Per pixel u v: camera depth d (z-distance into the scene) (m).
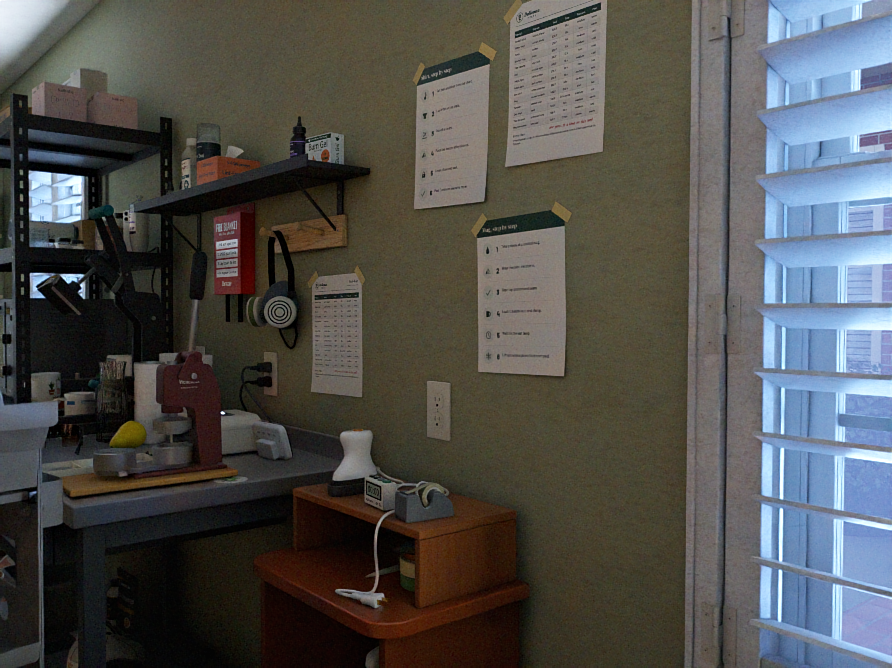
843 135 0.986
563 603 1.349
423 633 1.260
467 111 1.515
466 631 1.318
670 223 1.178
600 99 1.273
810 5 0.995
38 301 2.549
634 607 1.238
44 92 2.443
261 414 2.177
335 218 1.847
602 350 1.278
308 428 1.986
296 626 1.556
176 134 2.603
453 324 1.557
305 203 1.981
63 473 1.582
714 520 1.060
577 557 1.324
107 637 2.100
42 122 2.327
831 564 1.101
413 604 1.278
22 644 1.180
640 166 1.217
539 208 1.378
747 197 1.030
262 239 2.158
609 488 1.271
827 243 0.934
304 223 1.955
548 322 1.366
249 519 1.613
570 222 1.325
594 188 1.285
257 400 2.194
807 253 0.976
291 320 1.936
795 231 1.124
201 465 1.622
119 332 2.711
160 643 2.406
